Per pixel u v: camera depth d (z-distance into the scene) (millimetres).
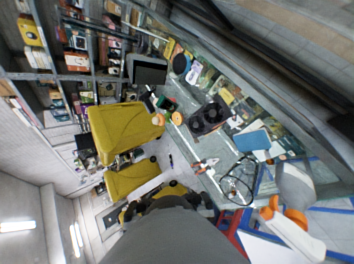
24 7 778
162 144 2641
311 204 207
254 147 333
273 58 794
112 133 1322
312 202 209
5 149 1753
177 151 2247
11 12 870
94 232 5544
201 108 436
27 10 798
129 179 2489
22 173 2388
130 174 2555
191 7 1175
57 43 1200
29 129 1750
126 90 2028
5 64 890
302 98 828
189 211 79
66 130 2205
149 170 2851
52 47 1201
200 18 1176
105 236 7227
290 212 186
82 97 1516
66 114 1544
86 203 6116
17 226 1919
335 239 817
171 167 2566
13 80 967
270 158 318
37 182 2968
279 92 925
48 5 963
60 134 2194
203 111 440
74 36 1029
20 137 1759
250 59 1026
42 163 2521
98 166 4409
